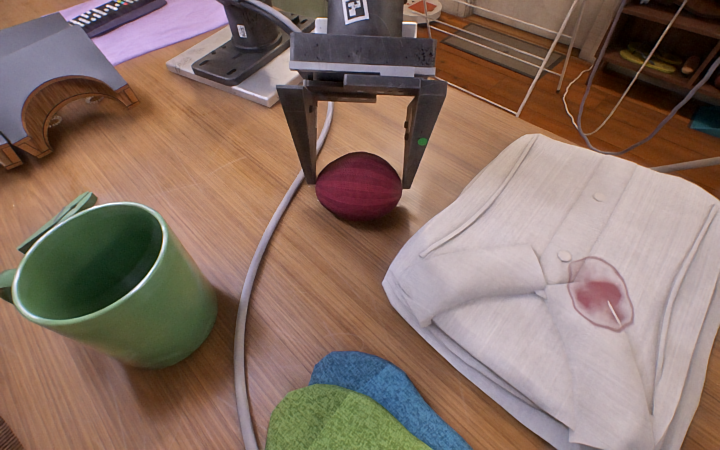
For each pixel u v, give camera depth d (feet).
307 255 1.006
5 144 1.148
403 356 0.829
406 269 0.851
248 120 1.393
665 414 0.663
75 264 0.757
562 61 7.072
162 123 1.398
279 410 0.708
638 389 0.679
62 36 1.227
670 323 0.774
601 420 0.655
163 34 1.852
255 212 1.107
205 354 0.846
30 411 0.782
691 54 5.866
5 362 0.849
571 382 0.712
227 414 0.767
